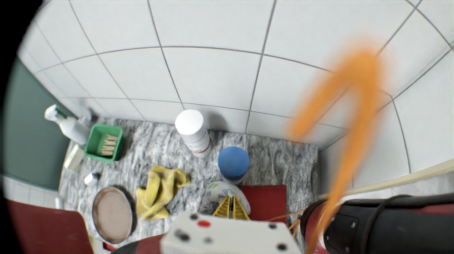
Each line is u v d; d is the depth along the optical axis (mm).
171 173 463
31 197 379
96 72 276
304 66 287
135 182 464
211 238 80
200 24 211
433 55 167
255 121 509
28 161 195
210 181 517
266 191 528
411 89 246
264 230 102
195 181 508
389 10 137
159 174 460
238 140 581
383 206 113
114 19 161
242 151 360
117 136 497
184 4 172
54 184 355
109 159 433
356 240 118
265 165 566
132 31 198
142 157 498
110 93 372
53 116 260
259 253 76
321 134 550
